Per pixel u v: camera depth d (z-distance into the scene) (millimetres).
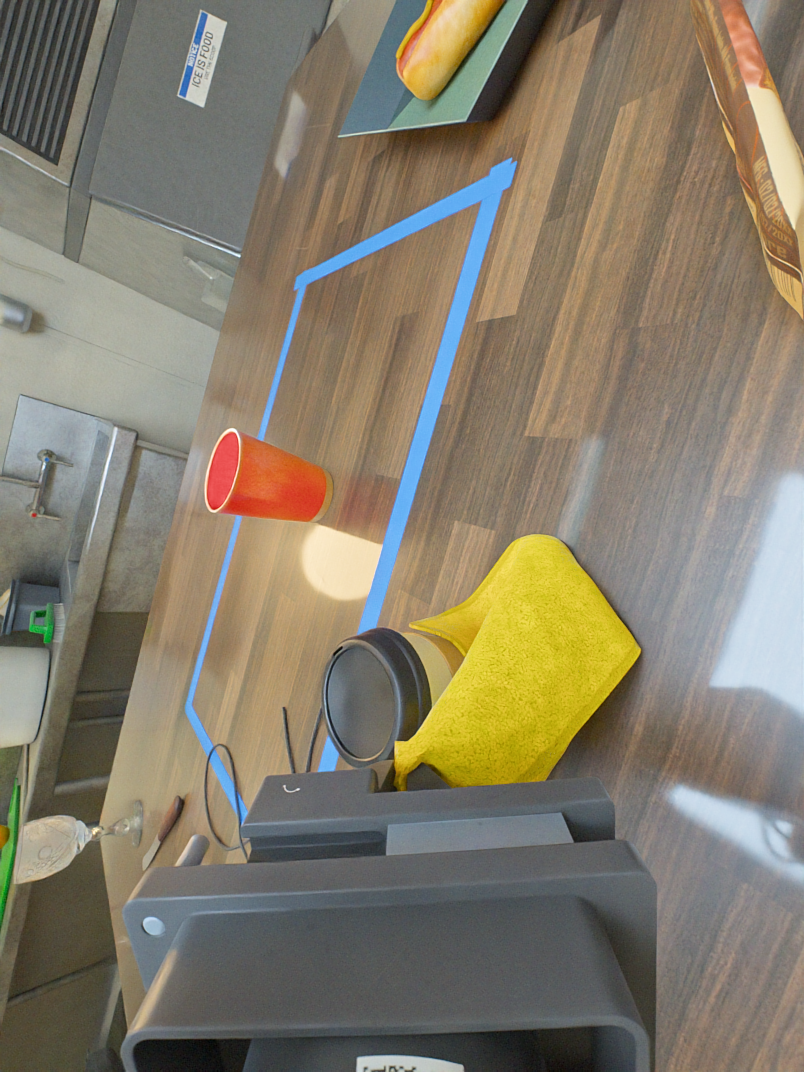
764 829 159
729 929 161
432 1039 62
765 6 205
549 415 260
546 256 281
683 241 218
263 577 509
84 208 998
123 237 1099
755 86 152
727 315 198
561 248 273
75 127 905
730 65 160
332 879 81
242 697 498
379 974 68
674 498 202
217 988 68
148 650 827
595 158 265
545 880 76
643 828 188
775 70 198
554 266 275
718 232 206
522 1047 67
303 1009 64
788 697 161
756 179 149
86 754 1833
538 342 275
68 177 919
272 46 951
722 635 180
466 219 347
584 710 172
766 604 171
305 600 431
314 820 96
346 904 79
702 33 181
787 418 175
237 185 978
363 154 506
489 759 149
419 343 365
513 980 65
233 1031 63
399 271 406
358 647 190
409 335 377
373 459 386
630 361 228
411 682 174
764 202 146
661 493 206
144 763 731
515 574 214
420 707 171
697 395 202
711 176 212
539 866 79
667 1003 171
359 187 498
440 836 91
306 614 425
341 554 398
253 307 708
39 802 1170
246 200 986
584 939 69
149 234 1039
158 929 82
